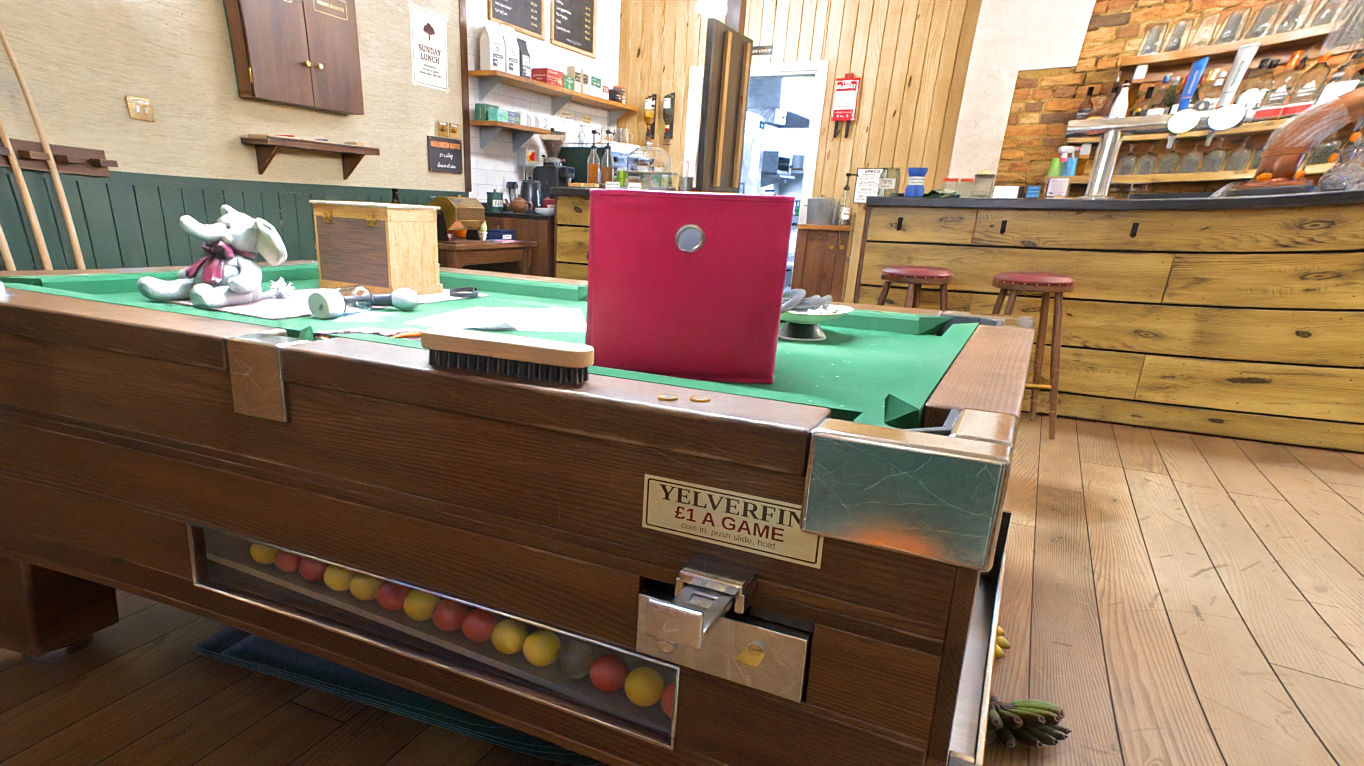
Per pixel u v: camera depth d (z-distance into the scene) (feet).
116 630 5.895
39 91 9.807
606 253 3.521
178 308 4.412
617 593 3.067
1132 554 7.836
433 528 3.419
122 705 5.099
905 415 2.949
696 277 3.550
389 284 6.010
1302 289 11.288
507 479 3.170
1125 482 9.897
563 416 2.932
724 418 2.647
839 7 18.440
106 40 10.304
